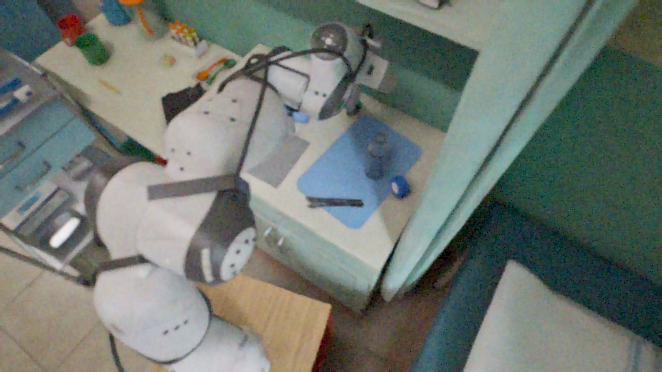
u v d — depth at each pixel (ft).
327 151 3.429
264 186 3.270
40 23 7.508
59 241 5.102
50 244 5.072
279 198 3.213
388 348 5.187
